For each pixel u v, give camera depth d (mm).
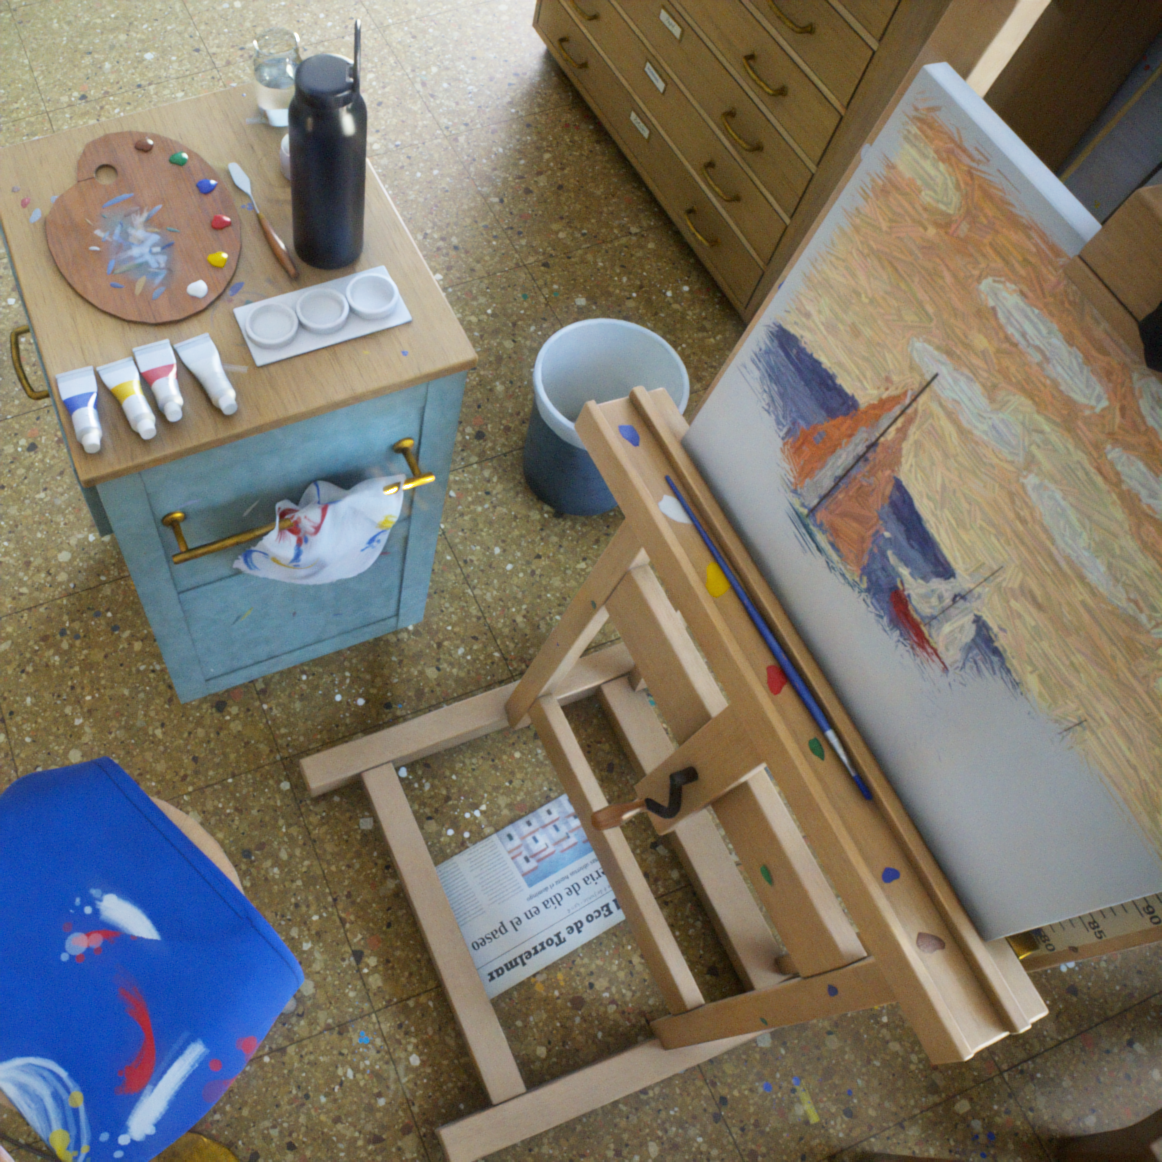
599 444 929
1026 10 579
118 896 1034
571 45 2212
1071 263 529
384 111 2323
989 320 605
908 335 664
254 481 1143
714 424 877
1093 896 637
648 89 2001
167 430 1032
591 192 2204
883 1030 1467
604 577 1211
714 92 1815
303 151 986
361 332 1078
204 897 1032
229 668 1570
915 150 620
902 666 746
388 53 2412
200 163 1190
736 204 1863
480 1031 1415
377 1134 1421
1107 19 1525
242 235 1146
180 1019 975
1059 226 548
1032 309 576
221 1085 969
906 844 757
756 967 1445
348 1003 1498
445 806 1625
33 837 1056
